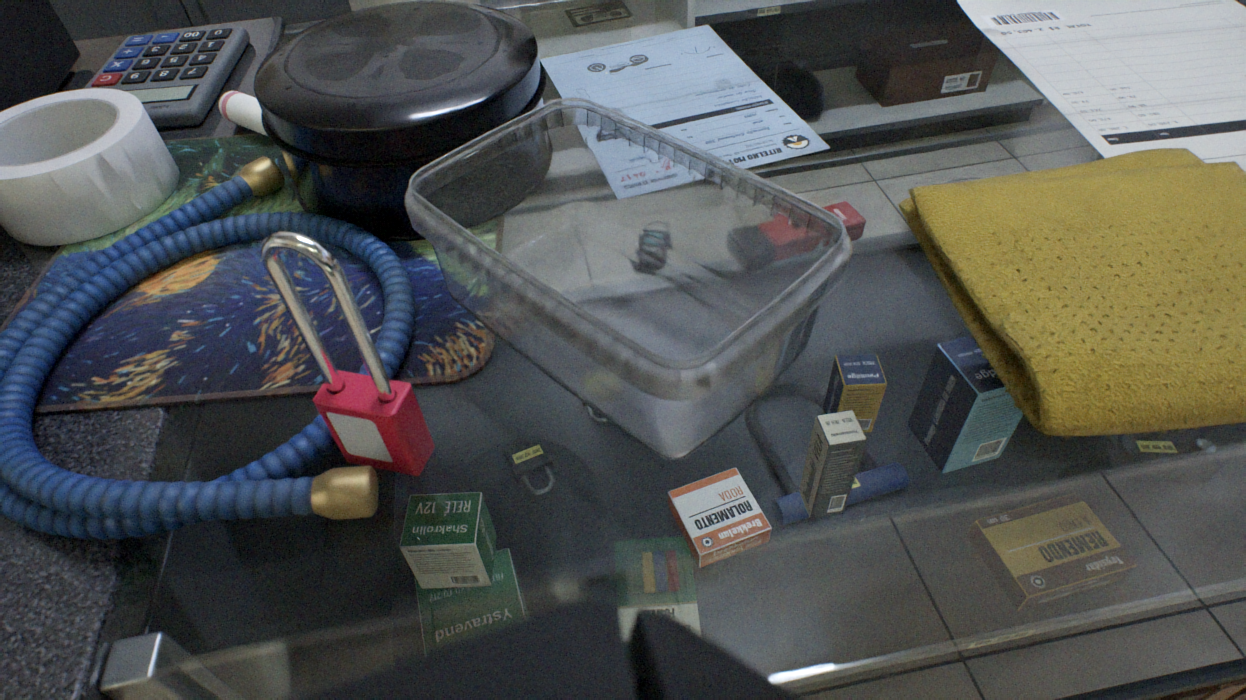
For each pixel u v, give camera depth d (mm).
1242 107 498
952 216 406
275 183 481
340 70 425
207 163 520
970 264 384
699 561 517
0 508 319
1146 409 313
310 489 305
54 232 455
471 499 503
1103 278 367
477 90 411
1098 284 364
